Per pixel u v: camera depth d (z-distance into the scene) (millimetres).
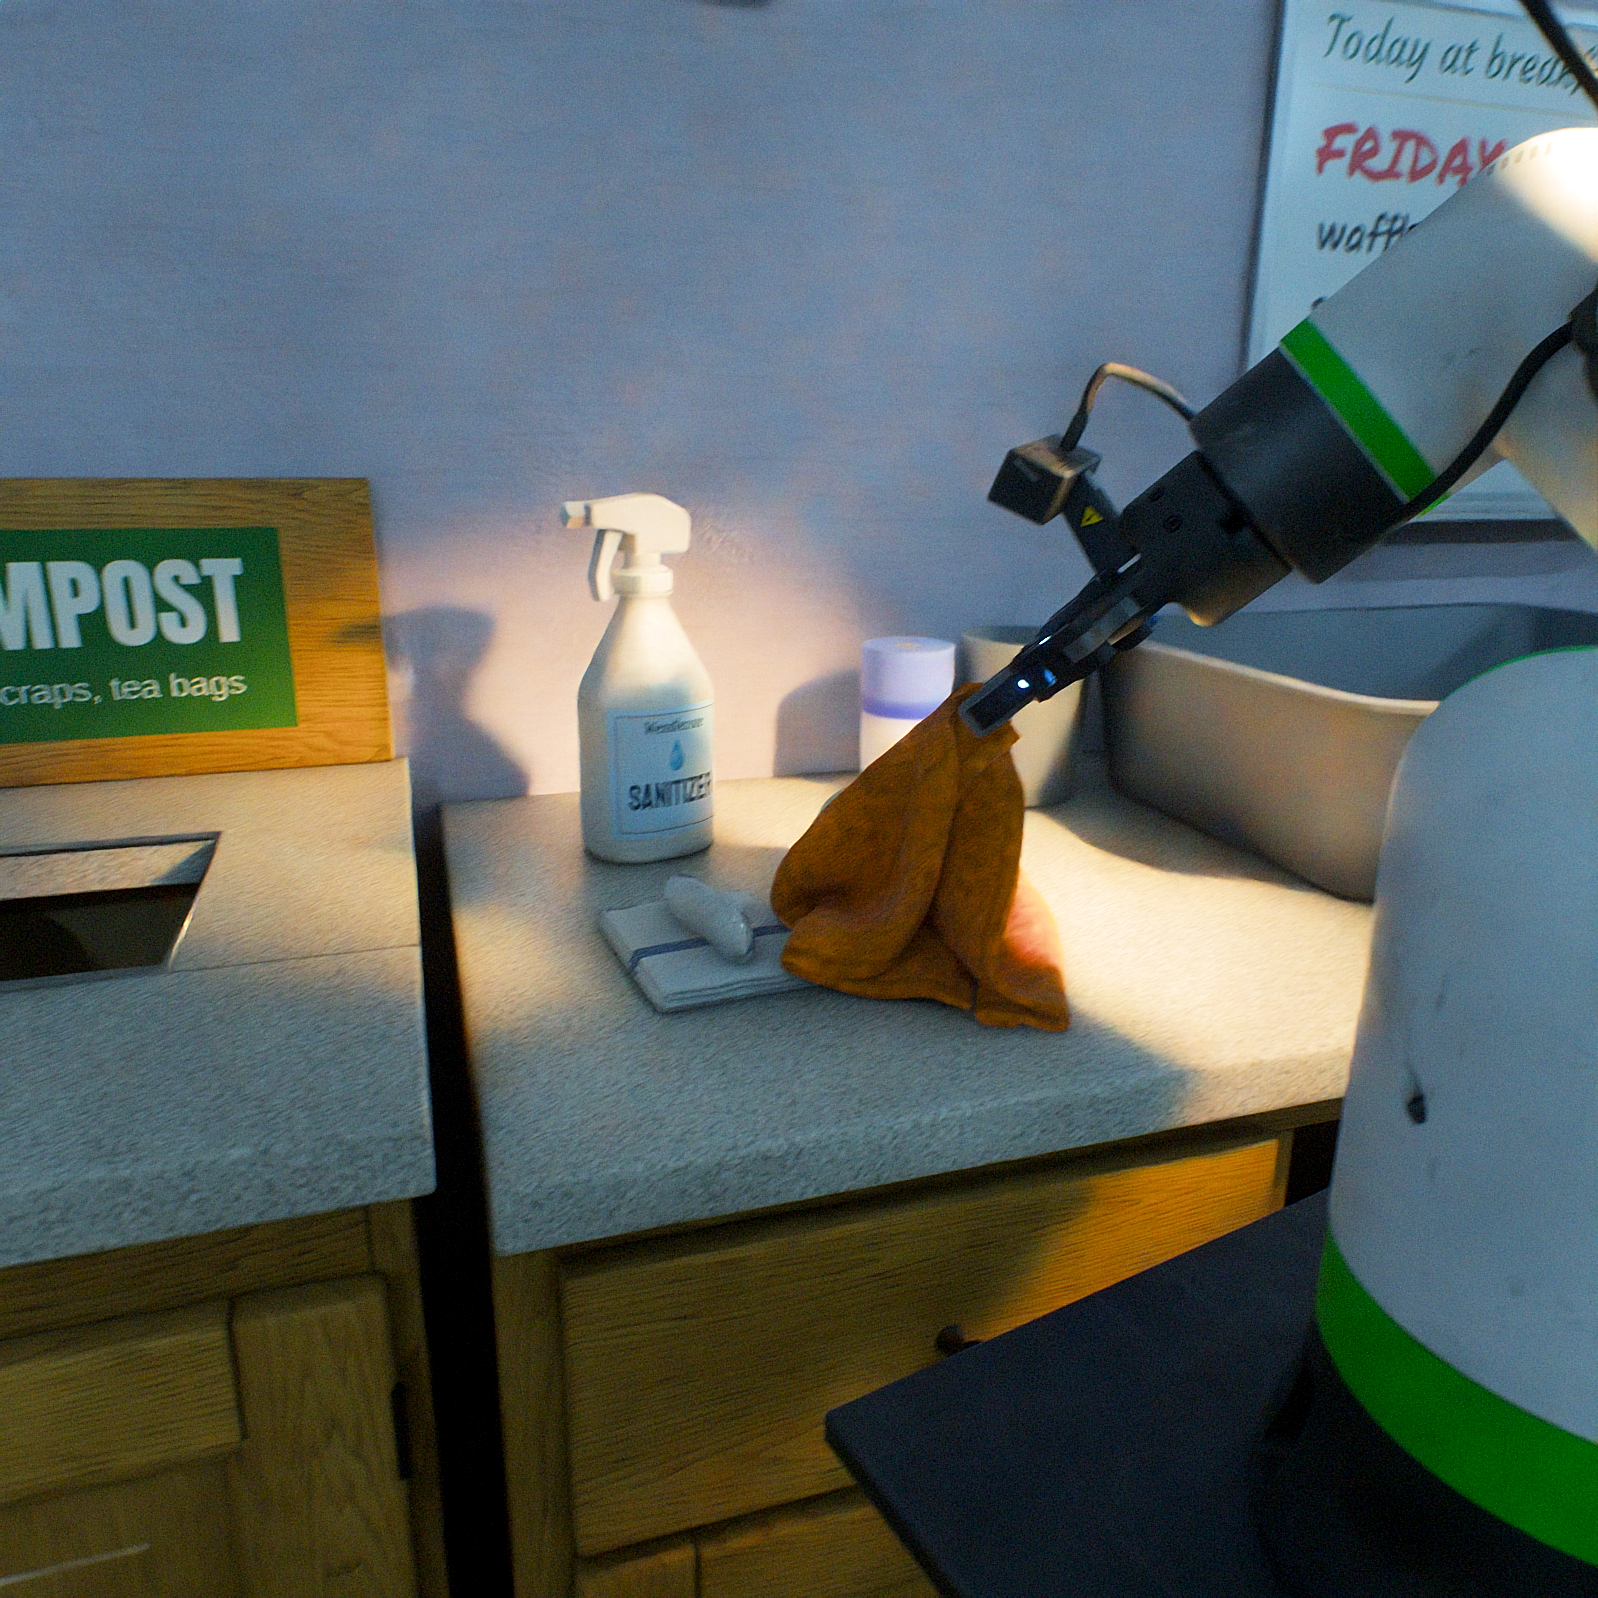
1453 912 264
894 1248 563
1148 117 1023
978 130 982
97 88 795
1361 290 511
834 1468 588
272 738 918
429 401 909
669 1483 559
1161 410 1101
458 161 872
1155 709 944
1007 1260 587
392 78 846
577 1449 539
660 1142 510
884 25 938
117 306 831
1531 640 1165
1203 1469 363
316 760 932
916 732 663
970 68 967
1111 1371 402
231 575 878
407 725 968
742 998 641
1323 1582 309
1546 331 449
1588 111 1144
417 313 890
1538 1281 256
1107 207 1033
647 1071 567
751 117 925
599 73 885
